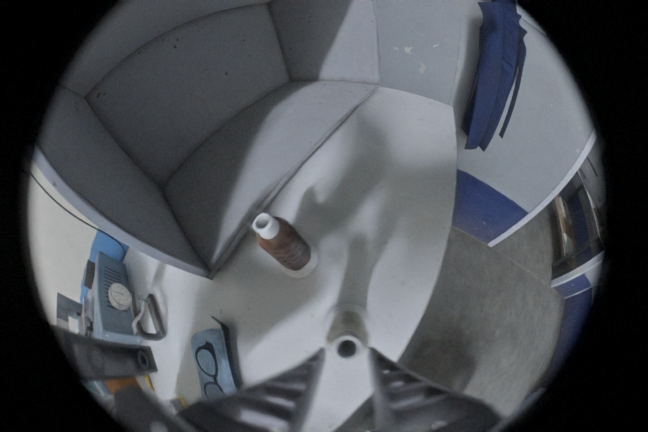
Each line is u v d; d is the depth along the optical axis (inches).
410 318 5.97
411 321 5.88
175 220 10.18
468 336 20.36
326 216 9.59
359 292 7.17
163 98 9.88
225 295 8.07
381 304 6.65
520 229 26.94
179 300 8.16
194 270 6.82
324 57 17.05
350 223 9.09
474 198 25.00
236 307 7.64
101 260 6.48
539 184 10.26
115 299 4.29
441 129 12.14
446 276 29.71
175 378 4.76
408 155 10.95
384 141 12.13
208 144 16.30
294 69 20.97
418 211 8.62
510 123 10.28
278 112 16.20
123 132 7.52
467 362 16.62
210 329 6.45
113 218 2.84
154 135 11.10
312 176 11.39
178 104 11.84
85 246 6.01
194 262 7.03
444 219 8.00
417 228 8.14
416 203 8.90
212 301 7.95
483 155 17.80
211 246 8.76
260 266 8.71
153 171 12.68
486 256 28.33
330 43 14.66
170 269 9.60
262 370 5.64
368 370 5.07
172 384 4.36
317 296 7.42
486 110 10.18
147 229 5.00
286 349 6.21
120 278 8.11
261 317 7.22
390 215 8.86
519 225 18.19
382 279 7.25
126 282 8.68
